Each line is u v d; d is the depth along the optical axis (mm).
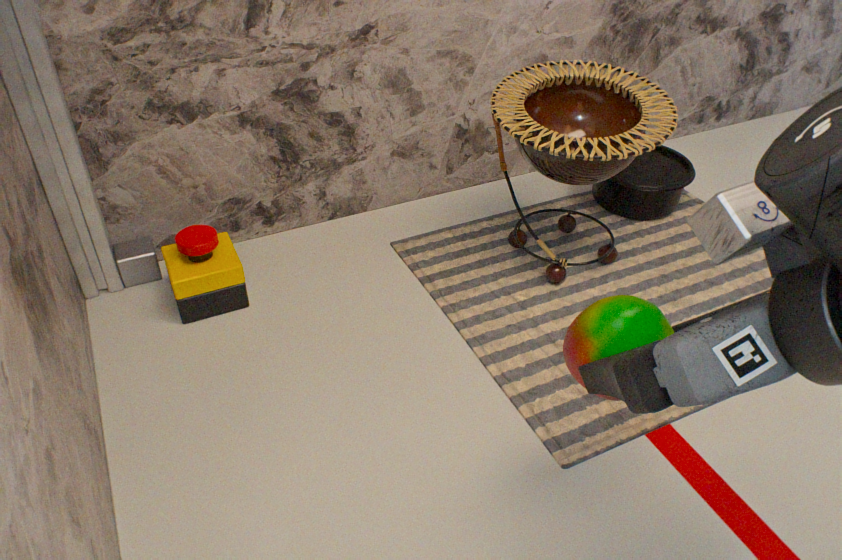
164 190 718
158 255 757
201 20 640
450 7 747
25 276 425
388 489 526
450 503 517
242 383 613
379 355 645
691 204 867
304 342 658
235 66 679
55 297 519
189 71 662
